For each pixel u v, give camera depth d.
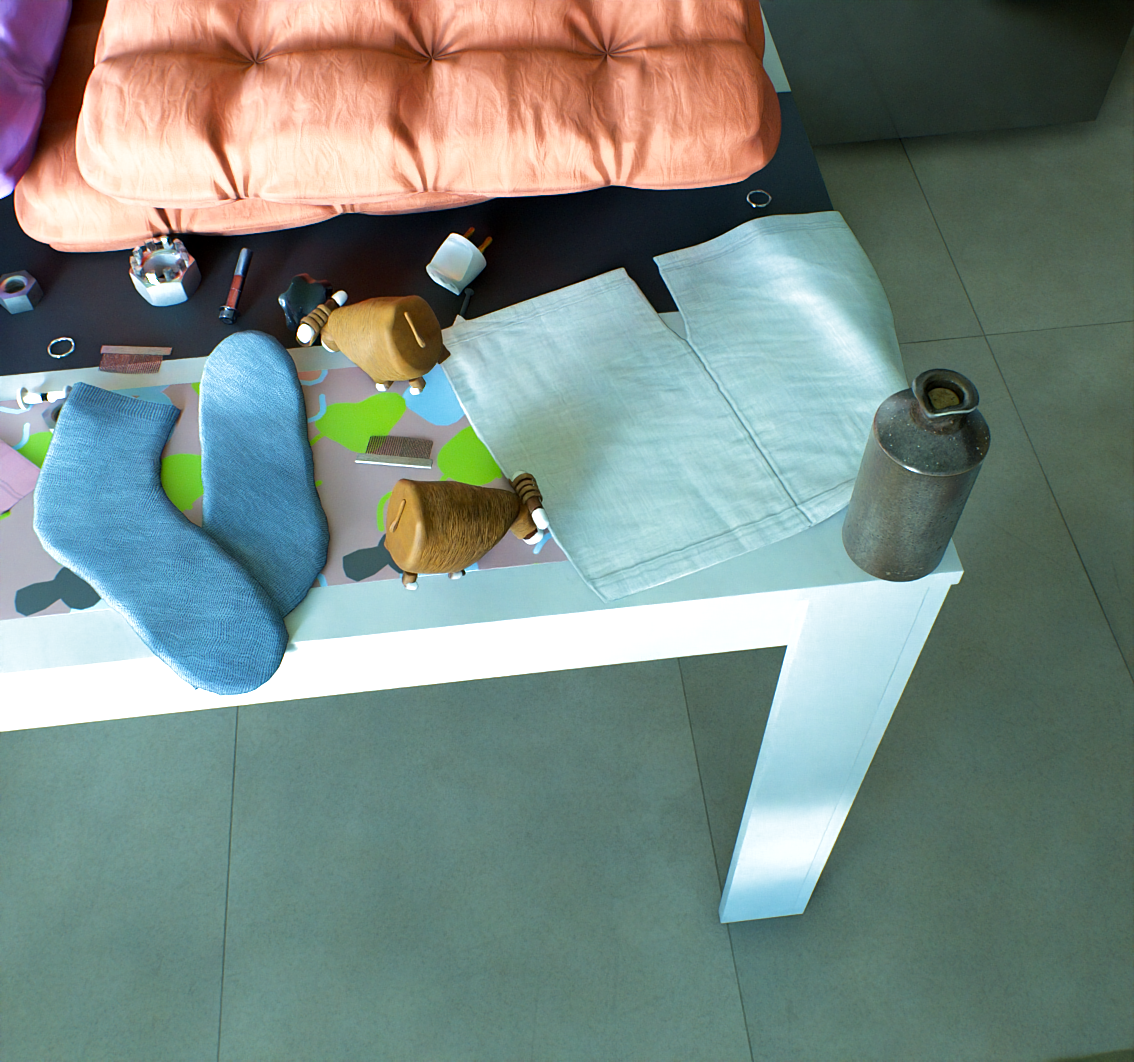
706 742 1.539
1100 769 1.507
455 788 1.509
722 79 0.887
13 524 0.831
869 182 2.169
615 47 0.937
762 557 0.804
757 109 0.881
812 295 0.936
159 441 0.865
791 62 2.035
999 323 1.959
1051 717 1.549
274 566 0.797
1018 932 1.392
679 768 1.519
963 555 1.697
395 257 0.982
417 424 0.876
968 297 1.995
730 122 0.873
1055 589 1.662
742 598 0.790
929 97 2.126
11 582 0.803
